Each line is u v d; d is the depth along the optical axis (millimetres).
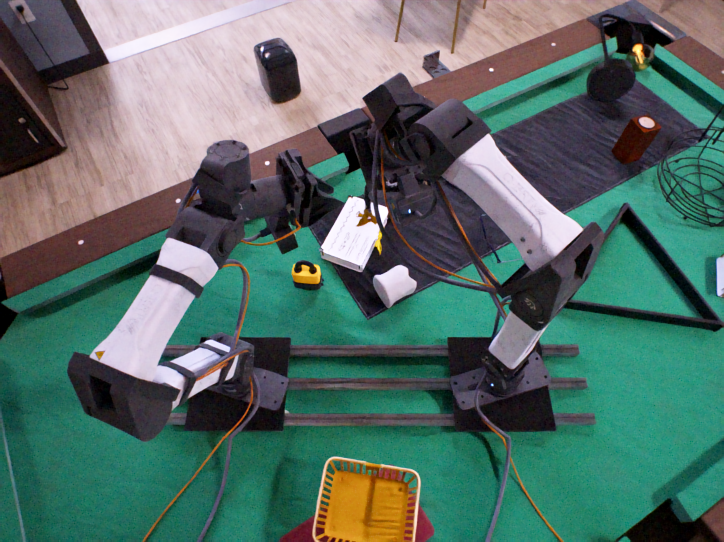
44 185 2256
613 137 1315
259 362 978
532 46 1460
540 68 1407
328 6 2953
